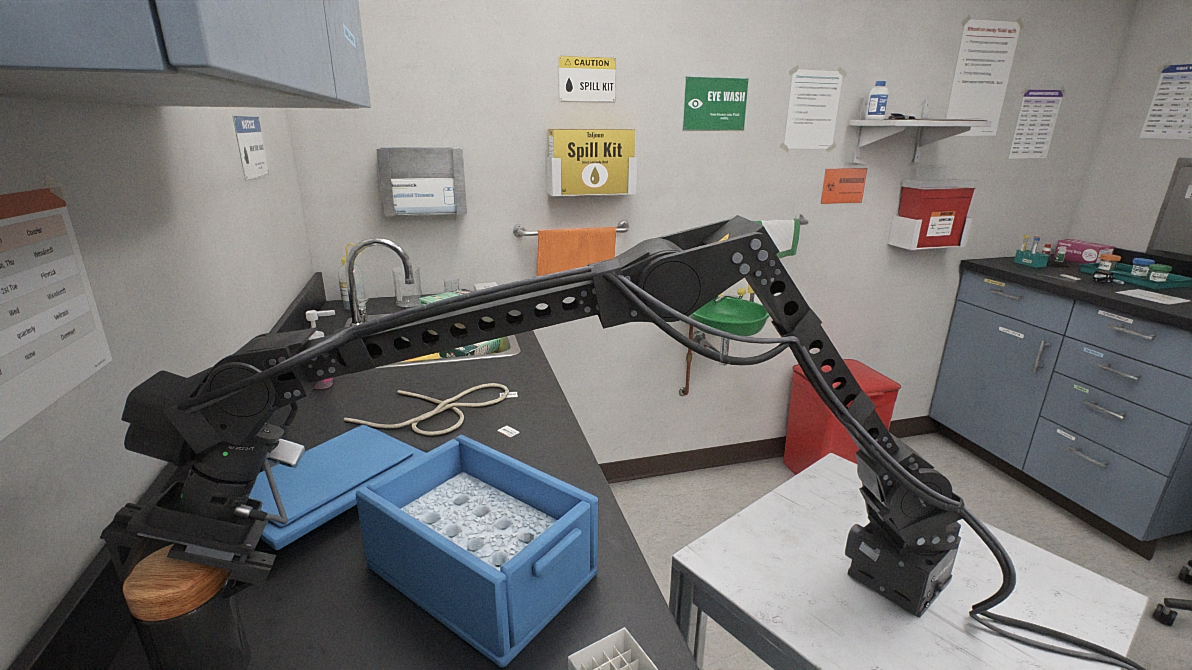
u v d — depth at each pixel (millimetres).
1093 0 2323
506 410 1191
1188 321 1806
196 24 266
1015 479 2527
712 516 2273
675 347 2349
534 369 1391
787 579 723
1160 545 2135
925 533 655
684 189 2129
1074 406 2184
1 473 535
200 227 1025
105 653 620
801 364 577
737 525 820
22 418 563
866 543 699
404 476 767
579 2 1823
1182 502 1987
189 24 265
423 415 1152
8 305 559
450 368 1392
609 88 1933
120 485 719
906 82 2223
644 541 2133
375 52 1721
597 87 1922
